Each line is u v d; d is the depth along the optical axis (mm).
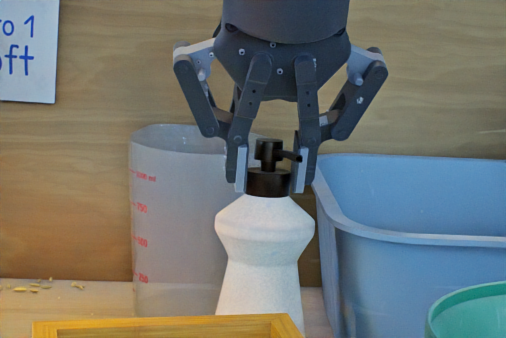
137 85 951
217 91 958
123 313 903
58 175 963
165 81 953
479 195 971
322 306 948
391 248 726
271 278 728
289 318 542
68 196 968
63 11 932
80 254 980
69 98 949
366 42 960
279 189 729
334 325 855
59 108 950
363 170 962
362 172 963
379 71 676
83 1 932
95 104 952
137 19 939
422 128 982
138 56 946
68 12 933
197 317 537
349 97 692
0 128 949
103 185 968
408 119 979
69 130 955
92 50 941
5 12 923
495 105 983
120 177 968
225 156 723
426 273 730
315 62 669
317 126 696
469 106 981
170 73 951
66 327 517
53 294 938
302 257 999
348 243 750
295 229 719
